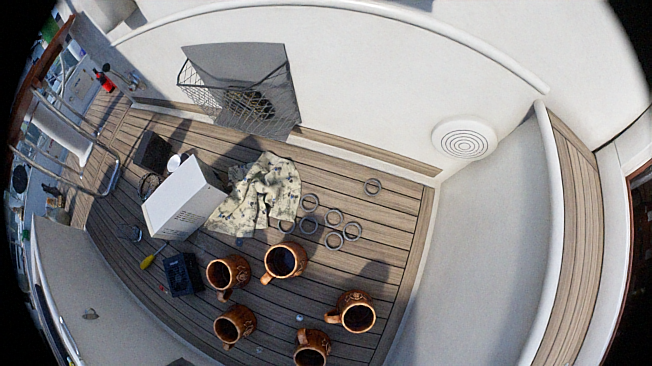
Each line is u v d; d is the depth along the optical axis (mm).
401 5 180
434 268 462
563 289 104
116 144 667
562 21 64
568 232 125
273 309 485
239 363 419
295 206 573
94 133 712
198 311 469
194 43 315
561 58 107
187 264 466
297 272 455
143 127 686
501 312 187
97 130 691
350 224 553
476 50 188
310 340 404
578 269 107
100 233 519
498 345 155
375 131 477
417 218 564
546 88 162
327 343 419
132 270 487
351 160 624
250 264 523
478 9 136
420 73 275
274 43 297
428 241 547
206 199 479
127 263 494
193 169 445
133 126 694
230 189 590
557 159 155
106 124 725
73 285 199
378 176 602
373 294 499
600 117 106
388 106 379
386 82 322
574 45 74
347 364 431
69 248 302
